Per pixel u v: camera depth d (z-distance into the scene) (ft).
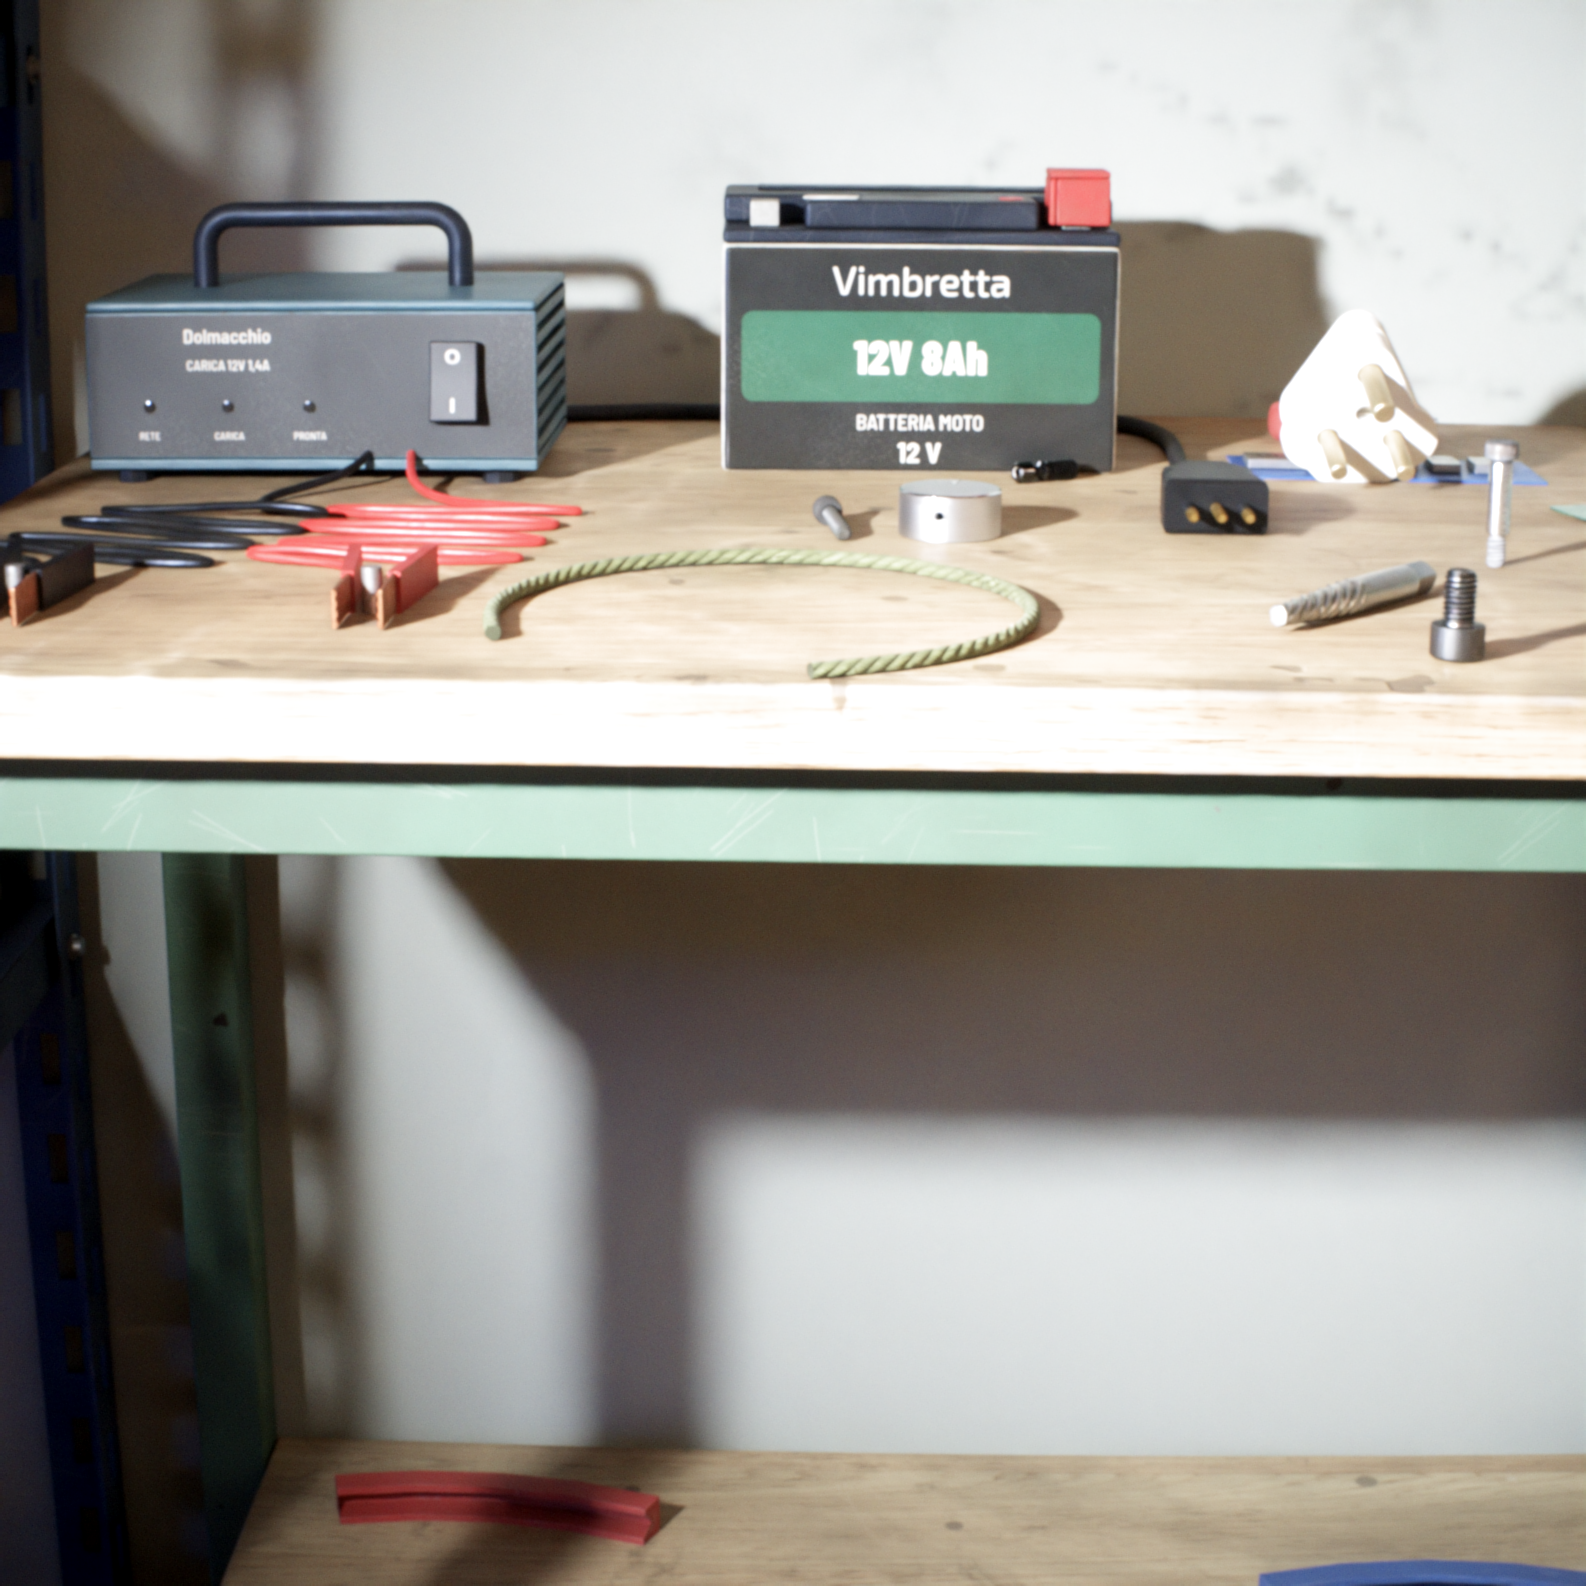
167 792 2.769
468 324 3.585
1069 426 3.721
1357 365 3.605
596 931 4.504
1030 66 4.137
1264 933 4.470
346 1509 4.424
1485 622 2.917
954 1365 4.680
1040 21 4.119
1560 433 4.157
